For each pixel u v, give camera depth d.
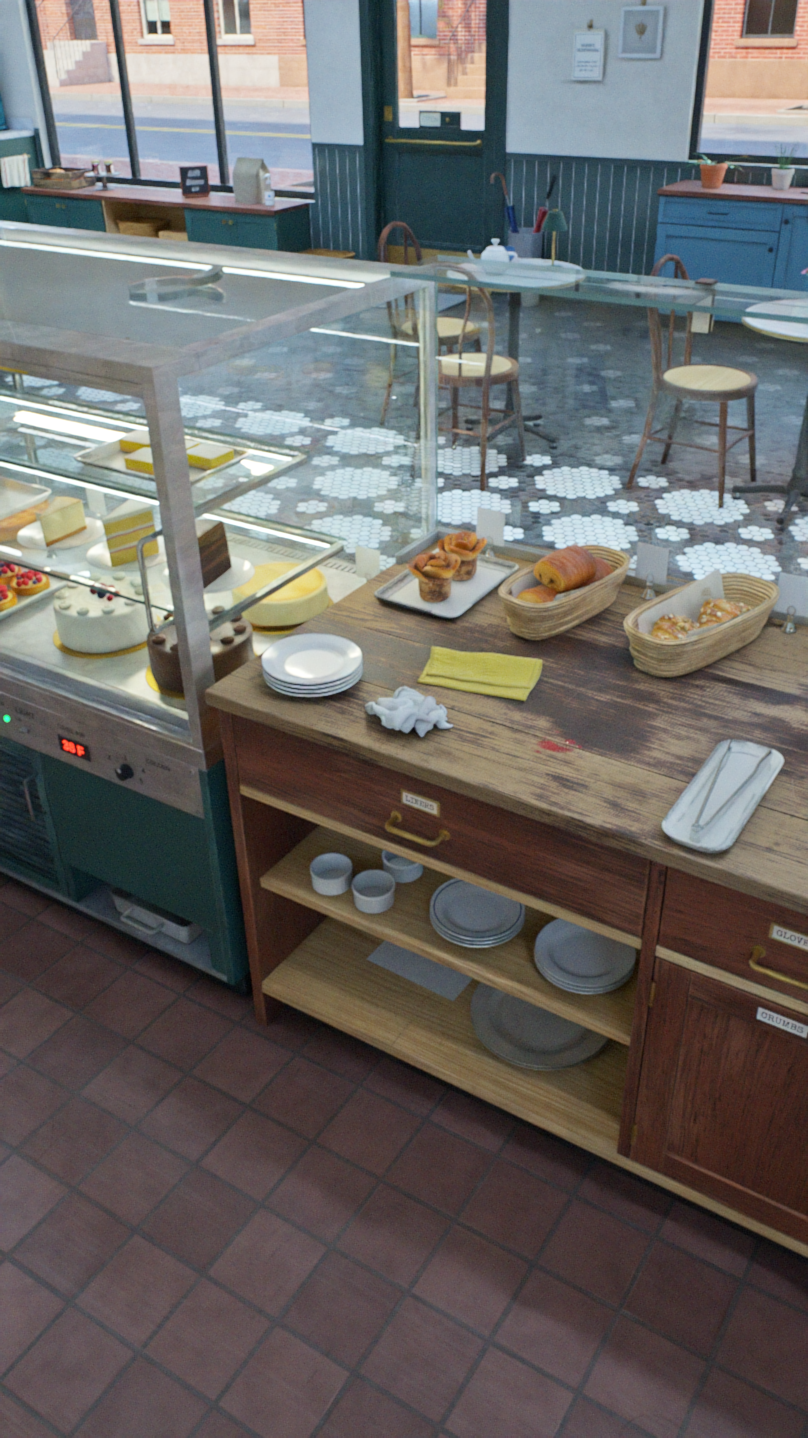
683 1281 1.887
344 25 7.742
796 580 2.048
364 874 2.139
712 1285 1.880
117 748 2.182
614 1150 1.956
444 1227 1.977
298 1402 1.736
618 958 1.954
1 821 2.567
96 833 2.367
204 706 2.010
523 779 1.718
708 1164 1.846
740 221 6.572
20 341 1.825
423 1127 2.152
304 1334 1.824
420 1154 2.102
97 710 2.162
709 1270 1.902
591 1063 2.115
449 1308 1.855
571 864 1.700
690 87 6.773
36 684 2.235
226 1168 2.085
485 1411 1.720
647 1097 1.843
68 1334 1.831
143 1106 2.205
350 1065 2.280
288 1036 2.346
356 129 8.041
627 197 7.252
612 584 2.137
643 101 6.947
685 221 6.725
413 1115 2.176
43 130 9.610
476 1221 1.986
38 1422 1.718
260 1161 2.096
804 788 1.686
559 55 7.087
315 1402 1.735
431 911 2.052
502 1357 1.787
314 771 1.918
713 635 1.934
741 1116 1.757
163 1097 2.222
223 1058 2.301
